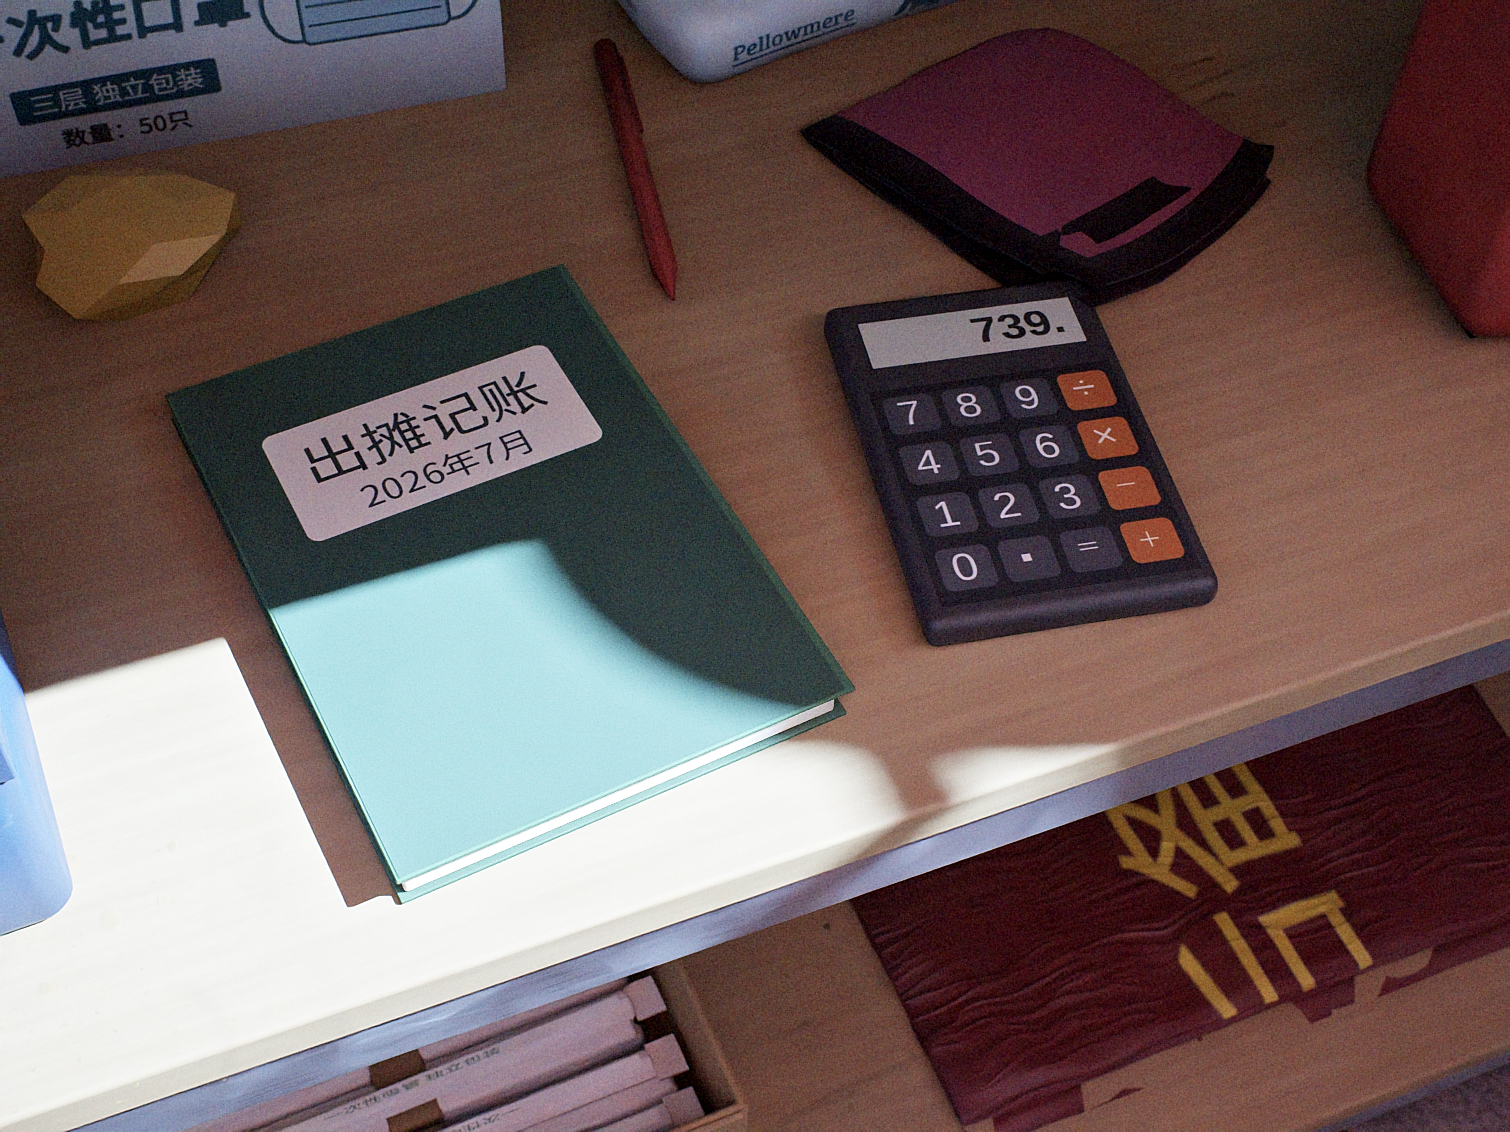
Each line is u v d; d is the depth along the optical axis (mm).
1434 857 978
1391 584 579
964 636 556
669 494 579
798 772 532
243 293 646
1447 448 614
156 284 629
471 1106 855
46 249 626
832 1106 895
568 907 504
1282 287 660
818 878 535
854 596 571
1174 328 646
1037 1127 888
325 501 574
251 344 631
